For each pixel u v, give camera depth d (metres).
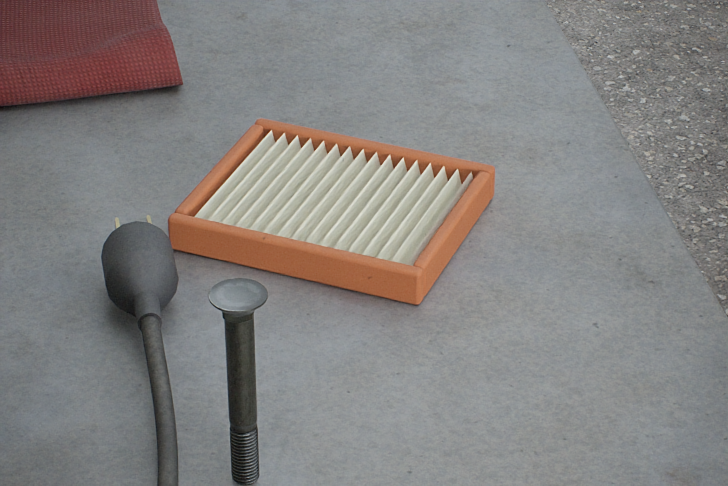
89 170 0.925
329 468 0.755
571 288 0.850
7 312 0.834
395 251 0.859
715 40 2.696
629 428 0.775
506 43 1.025
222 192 0.888
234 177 0.897
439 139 0.948
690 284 0.853
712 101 2.563
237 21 1.043
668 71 2.626
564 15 2.751
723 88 2.591
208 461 0.758
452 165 0.901
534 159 0.934
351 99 0.978
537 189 0.913
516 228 0.887
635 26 2.726
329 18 1.046
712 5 2.779
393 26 1.039
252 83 0.990
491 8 1.056
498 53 1.016
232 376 0.719
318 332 0.824
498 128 0.957
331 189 0.886
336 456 0.760
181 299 0.842
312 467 0.755
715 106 2.553
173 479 0.738
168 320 0.830
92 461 0.757
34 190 0.911
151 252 0.817
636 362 0.809
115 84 0.970
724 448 0.765
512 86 0.989
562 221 0.892
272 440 0.768
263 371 0.803
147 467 0.754
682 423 0.777
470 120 0.962
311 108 0.971
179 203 0.902
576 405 0.786
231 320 0.705
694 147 2.471
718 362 0.809
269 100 0.977
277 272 0.857
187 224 0.861
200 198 0.878
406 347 0.816
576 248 0.875
